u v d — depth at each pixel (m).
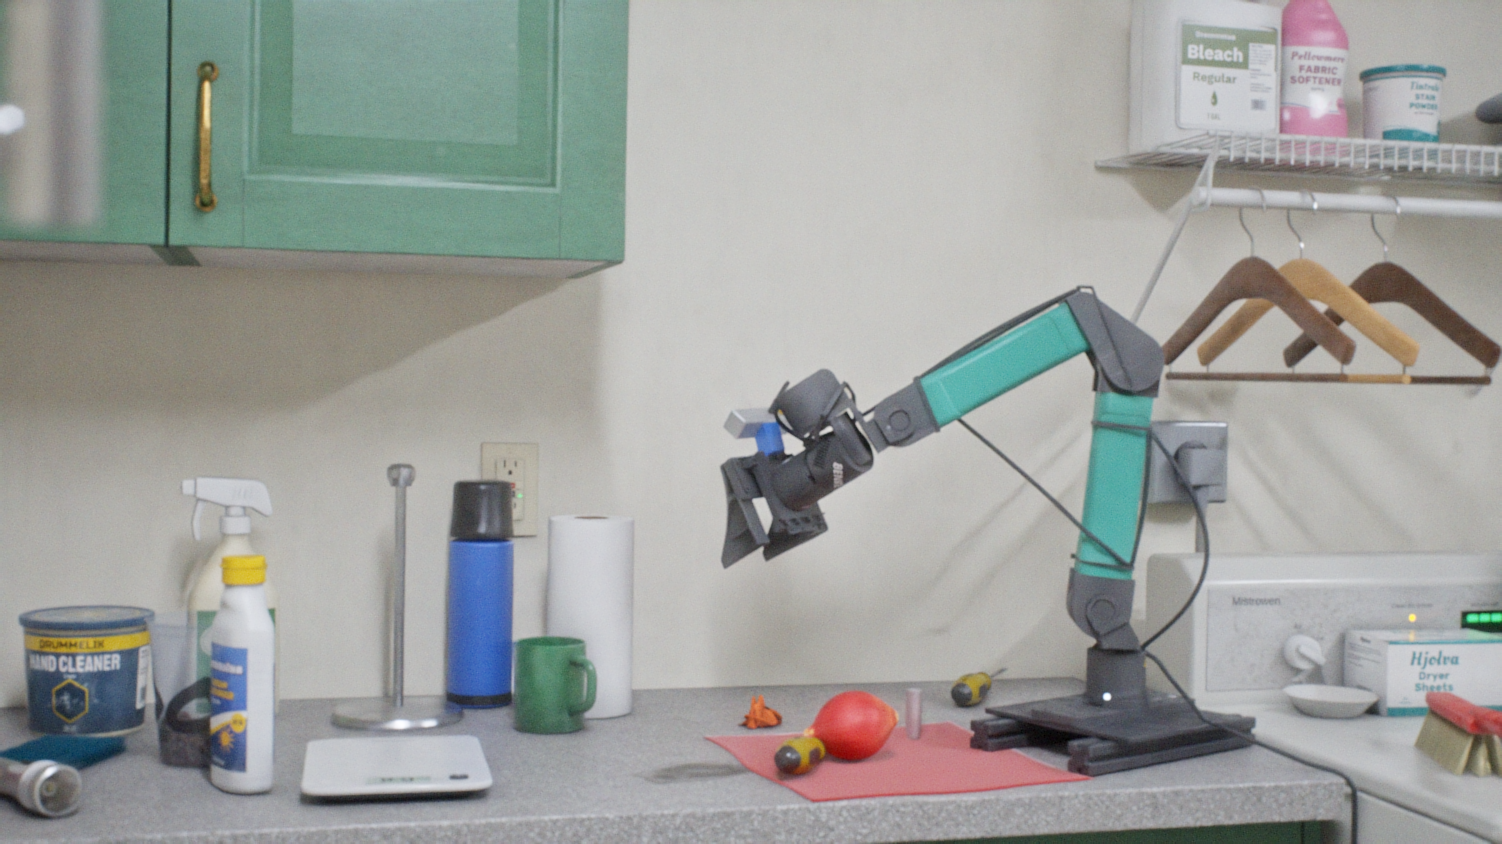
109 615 1.874
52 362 2.006
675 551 2.197
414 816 1.527
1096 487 1.847
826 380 1.872
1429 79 2.289
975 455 2.297
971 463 2.295
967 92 2.283
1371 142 2.085
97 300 2.017
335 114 1.759
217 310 2.051
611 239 1.832
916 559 2.279
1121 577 1.837
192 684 1.689
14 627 2.001
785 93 2.221
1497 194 2.491
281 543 2.075
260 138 1.748
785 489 1.906
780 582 2.232
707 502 2.206
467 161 1.798
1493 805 1.616
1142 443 1.842
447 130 1.788
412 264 1.929
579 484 2.164
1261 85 2.217
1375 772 1.752
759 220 2.216
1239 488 2.396
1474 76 2.478
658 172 2.181
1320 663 2.105
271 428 2.069
